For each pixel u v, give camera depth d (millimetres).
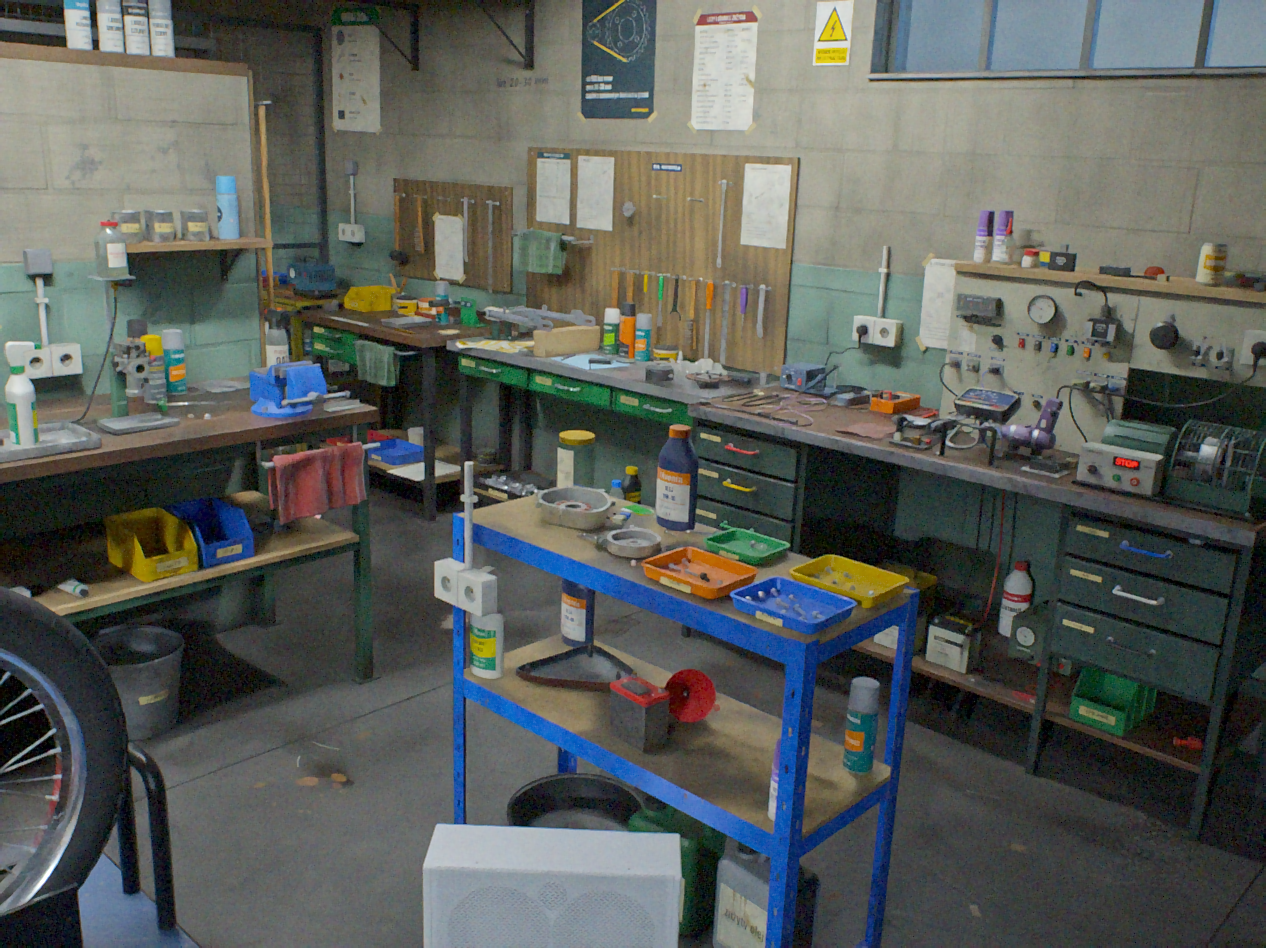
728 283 4474
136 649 3473
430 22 5497
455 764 2871
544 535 2585
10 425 2848
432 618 4262
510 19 5127
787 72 4205
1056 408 3343
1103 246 3547
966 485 4001
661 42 4575
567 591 2947
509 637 4124
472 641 2780
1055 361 3458
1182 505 2948
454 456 5703
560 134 5039
